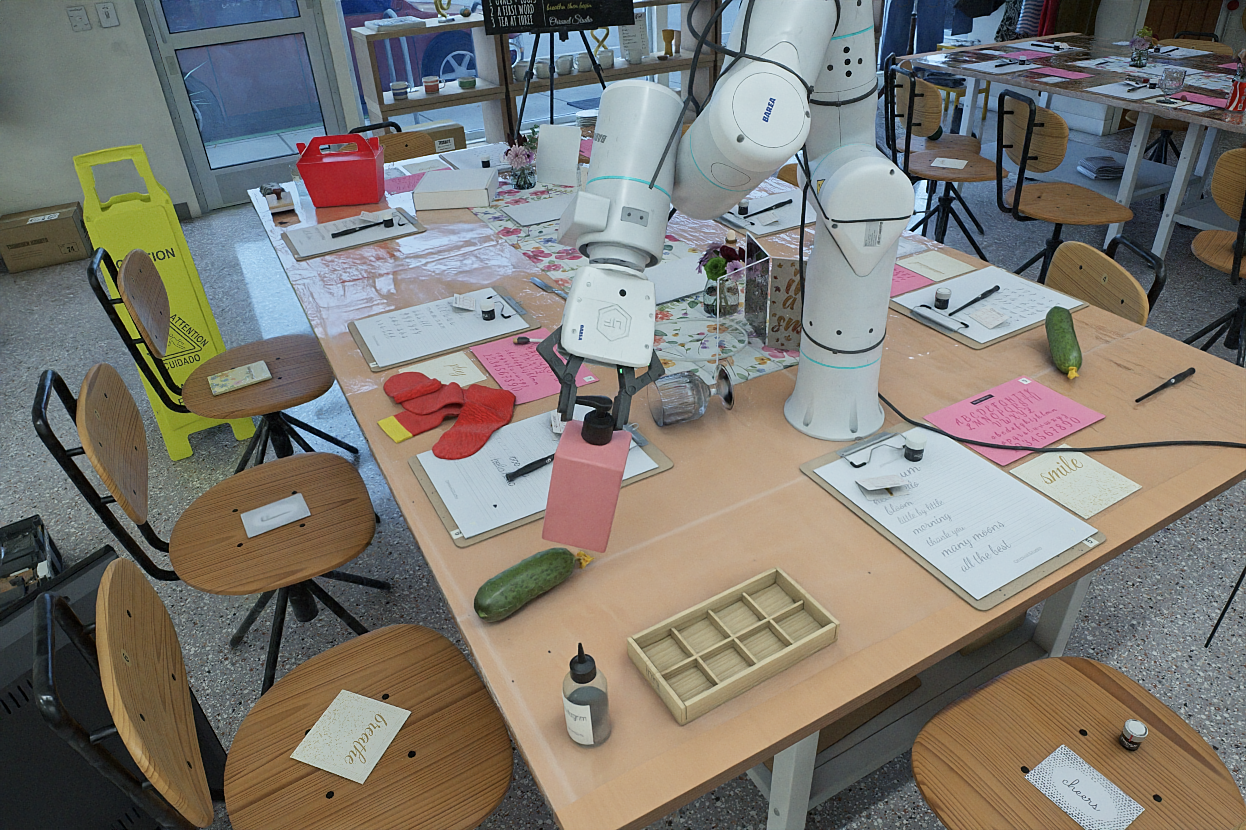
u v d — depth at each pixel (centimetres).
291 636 196.8
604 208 85.7
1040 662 124.8
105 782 126.0
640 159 86.9
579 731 80.4
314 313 173.5
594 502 90.0
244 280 390.9
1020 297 162.9
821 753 134.5
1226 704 166.9
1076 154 415.4
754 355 148.5
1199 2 528.1
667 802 76.7
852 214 105.5
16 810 114.1
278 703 123.1
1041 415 127.9
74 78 418.3
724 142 78.7
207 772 144.1
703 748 81.3
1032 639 152.2
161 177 460.9
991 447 121.4
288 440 227.1
